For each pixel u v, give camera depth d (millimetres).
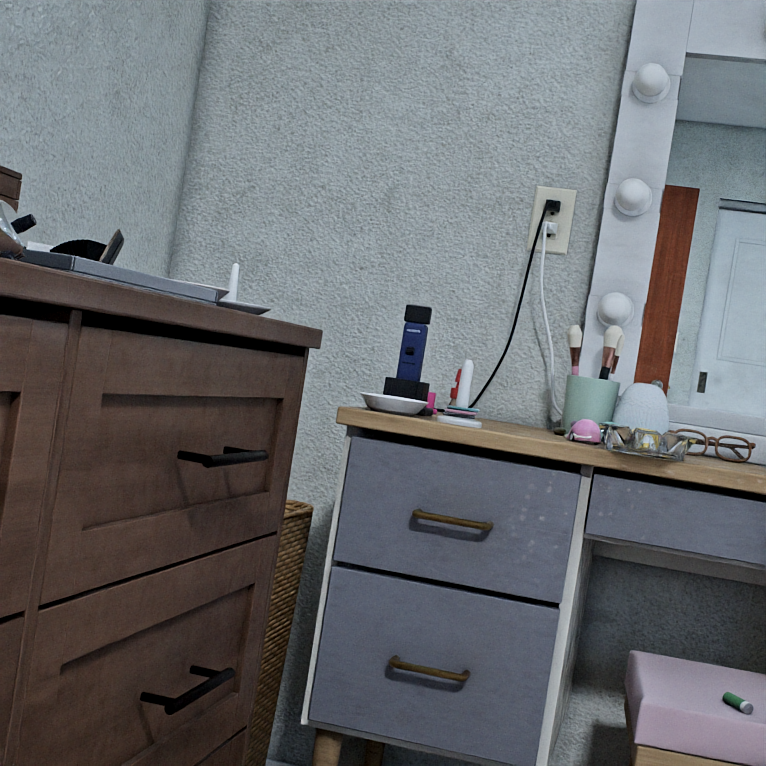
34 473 932
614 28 2106
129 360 1064
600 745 2095
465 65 2162
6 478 897
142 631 1207
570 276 2117
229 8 2260
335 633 1717
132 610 1155
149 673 1242
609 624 2094
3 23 1629
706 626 2059
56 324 929
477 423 1700
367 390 2193
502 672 1665
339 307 2205
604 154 2107
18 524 920
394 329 2183
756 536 1595
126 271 1101
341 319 2204
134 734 1229
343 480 1736
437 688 1684
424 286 2172
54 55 1766
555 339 2121
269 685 2042
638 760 1521
